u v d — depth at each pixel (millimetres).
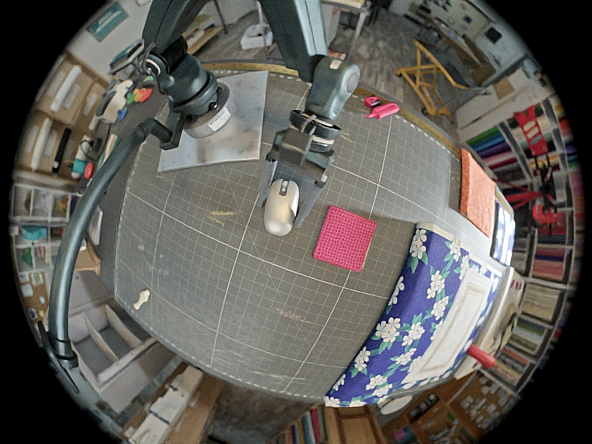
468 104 989
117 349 594
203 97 216
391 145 320
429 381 289
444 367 287
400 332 253
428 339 252
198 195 316
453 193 317
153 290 308
